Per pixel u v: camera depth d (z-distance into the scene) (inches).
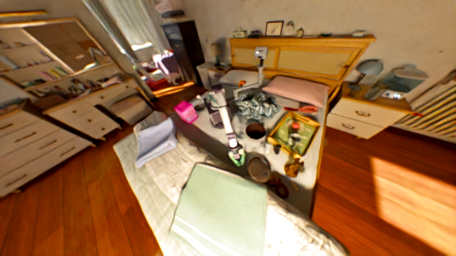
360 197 37.18
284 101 47.67
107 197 46.03
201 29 82.70
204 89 104.71
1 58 43.69
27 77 50.02
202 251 17.35
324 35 43.28
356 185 39.62
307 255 15.22
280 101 47.97
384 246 29.58
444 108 36.95
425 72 37.57
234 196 20.62
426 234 30.21
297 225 17.28
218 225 18.35
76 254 35.01
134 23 105.95
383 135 51.98
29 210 45.79
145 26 110.25
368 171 42.28
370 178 40.63
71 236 38.31
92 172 55.12
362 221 33.24
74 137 57.50
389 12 34.73
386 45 38.84
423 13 31.78
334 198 37.74
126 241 35.87
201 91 102.55
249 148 33.35
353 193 38.12
